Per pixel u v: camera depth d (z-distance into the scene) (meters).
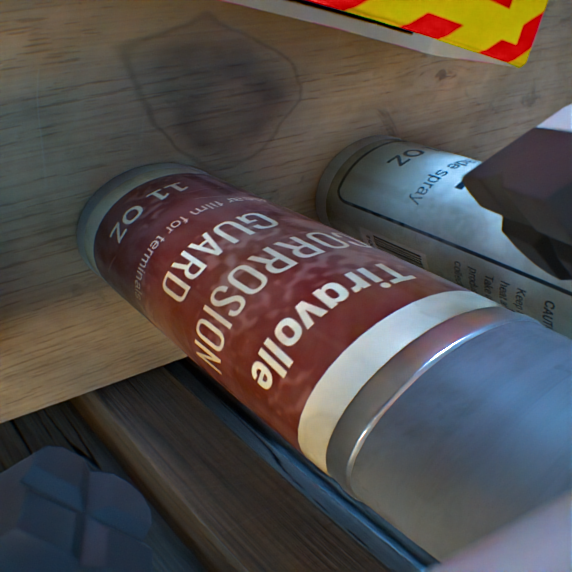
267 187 0.266
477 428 0.104
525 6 0.219
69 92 0.196
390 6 0.184
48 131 0.200
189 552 0.282
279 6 0.218
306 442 0.133
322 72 0.249
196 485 0.226
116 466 0.338
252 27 0.220
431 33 0.201
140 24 0.196
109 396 0.276
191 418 0.261
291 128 0.256
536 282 0.202
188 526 0.240
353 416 0.120
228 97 0.231
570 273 0.057
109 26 0.191
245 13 0.215
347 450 0.121
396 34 0.257
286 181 0.271
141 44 0.201
